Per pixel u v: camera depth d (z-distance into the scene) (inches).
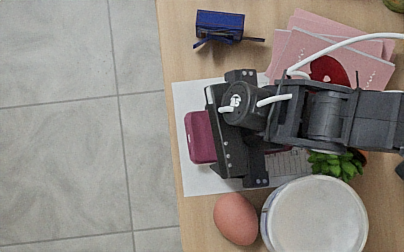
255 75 52.76
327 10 55.82
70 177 84.52
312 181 49.10
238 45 55.65
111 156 84.67
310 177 49.11
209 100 49.76
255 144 51.48
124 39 85.52
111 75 85.26
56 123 84.91
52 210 84.29
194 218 54.84
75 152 84.70
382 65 52.27
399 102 42.84
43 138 84.80
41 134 84.83
